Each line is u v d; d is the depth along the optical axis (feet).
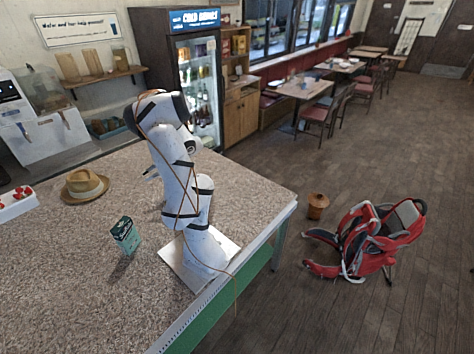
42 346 2.532
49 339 2.583
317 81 12.006
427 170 9.556
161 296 2.939
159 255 3.372
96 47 6.281
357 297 5.590
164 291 2.989
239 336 4.980
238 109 10.125
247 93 10.407
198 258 3.048
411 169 9.624
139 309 2.820
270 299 5.578
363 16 21.721
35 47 5.354
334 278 5.971
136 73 7.408
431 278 5.939
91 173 4.442
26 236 3.710
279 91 10.831
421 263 6.272
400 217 5.030
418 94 16.743
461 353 4.697
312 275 6.042
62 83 5.754
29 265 3.305
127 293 2.975
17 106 4.702
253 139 11.803
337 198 8.311
